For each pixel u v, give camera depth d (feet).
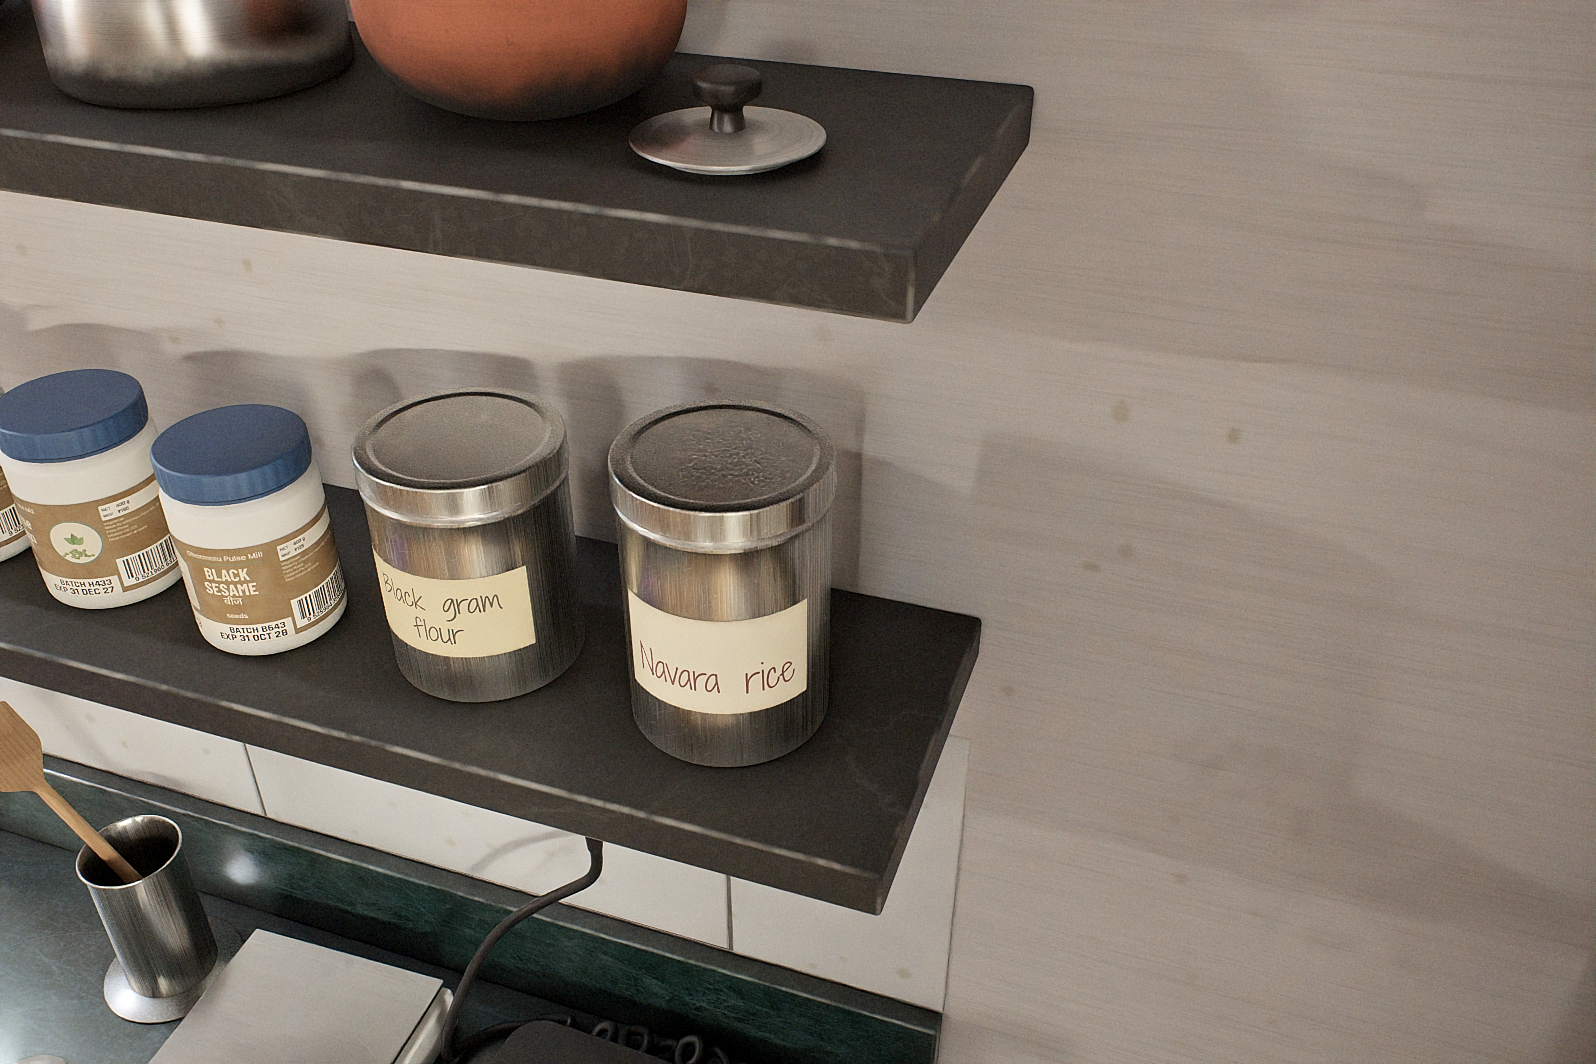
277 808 3.901
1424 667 2.437
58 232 2.994
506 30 1.758
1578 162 1.929
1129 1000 3.153
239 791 3.922
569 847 3.544
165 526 2.721
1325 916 2.822
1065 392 2.386
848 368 2.507
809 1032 3.517
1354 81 1.970
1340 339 2.176
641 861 3.475
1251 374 2.256
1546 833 2.536
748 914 3.441
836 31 2.183
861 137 1.900
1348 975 2.887
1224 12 1.979
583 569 2.840
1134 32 2.035
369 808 3.750
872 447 2.581
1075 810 2.897
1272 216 2.109
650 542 2.119
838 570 2.766
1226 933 2.940
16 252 3.071
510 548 2.323
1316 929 2.849
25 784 3.523
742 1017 3.580
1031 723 2.810
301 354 2.945
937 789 2.990
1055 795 2.893
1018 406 2.432
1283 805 2.706
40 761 3.578
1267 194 2.095
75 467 2.541
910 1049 3.413
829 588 2.308
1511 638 2.351
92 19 1.928
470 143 1.875
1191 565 2.486
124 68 1.956
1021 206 2.235
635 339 2.632
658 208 1.666
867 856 2.177
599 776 2.328
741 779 2.322
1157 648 2.607
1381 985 2.871
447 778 2.379
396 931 3.923
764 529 2.073
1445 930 2.736
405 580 2.350
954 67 2.151
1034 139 2.169
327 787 3.763
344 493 3.088
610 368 2.688
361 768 2.448
